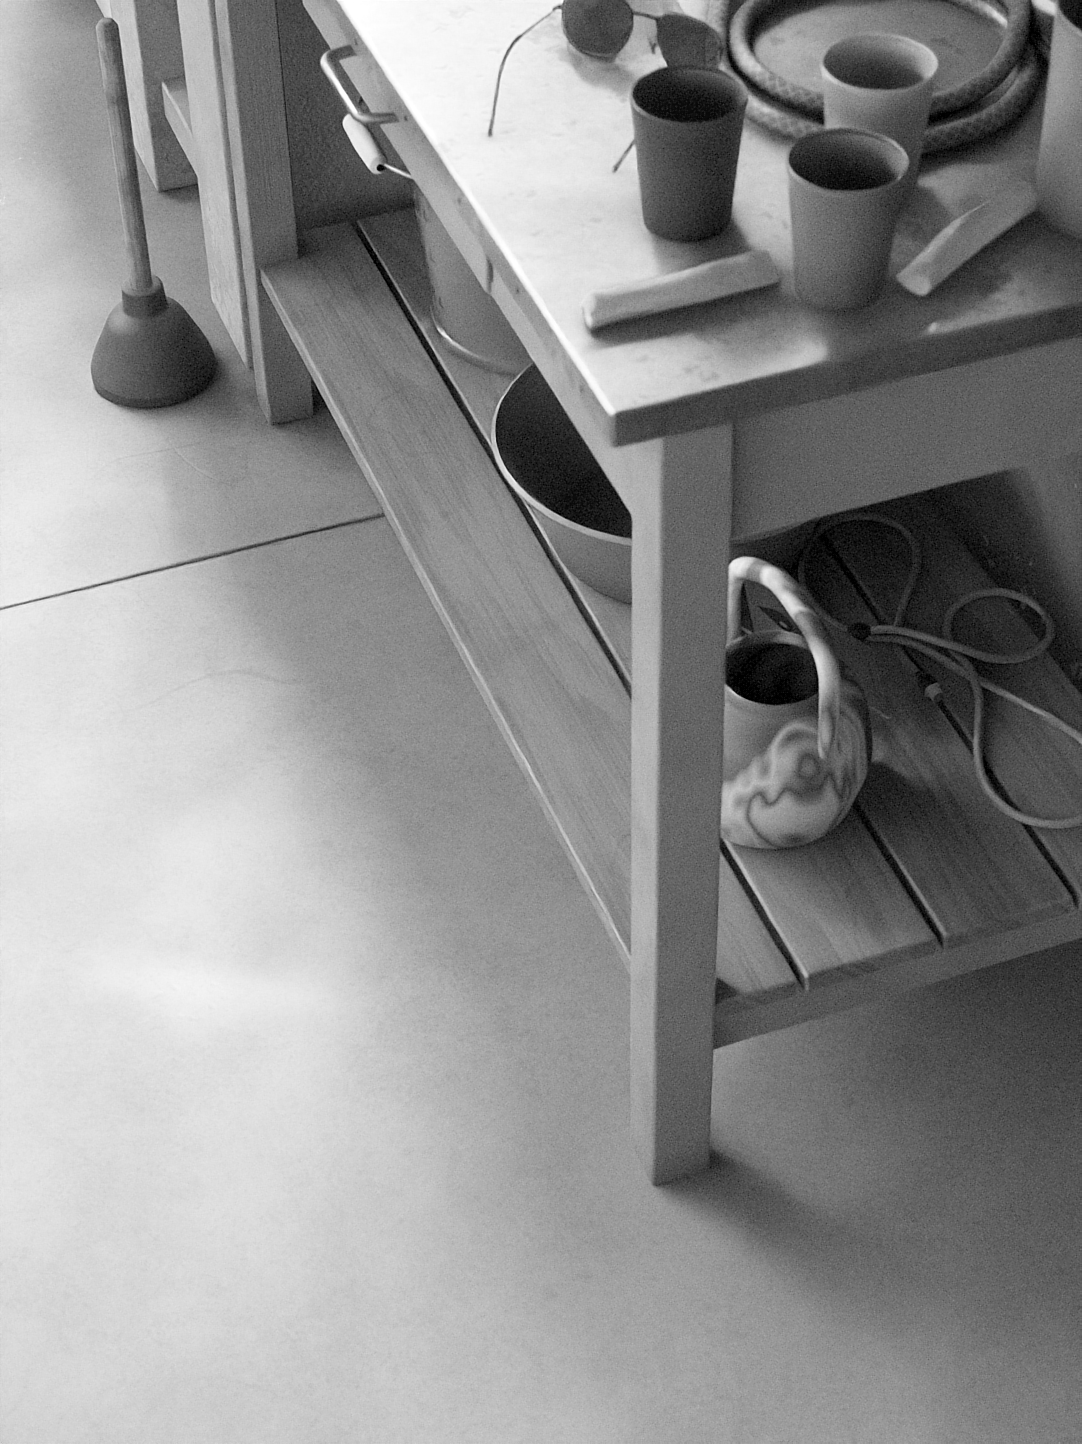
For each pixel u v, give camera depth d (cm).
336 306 281.5
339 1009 240.2
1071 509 239.1
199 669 272.3
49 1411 211.4
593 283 181.5
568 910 248.2
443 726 265.7
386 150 295.3
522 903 248.9
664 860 200.3
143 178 336.8
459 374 272.7
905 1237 221.8
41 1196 226.2
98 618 278.0
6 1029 239.2
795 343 176.3
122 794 259.8
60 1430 210.2
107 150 341.6
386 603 278.9
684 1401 211.1
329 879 251.5
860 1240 221.6
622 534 253.8
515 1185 226.2
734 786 219.7
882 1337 215.0
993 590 246.7
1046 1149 227.8
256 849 254.4
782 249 184.0
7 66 356.9
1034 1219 222.8
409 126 199.1
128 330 300.1
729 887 222.2
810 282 177.6
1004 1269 219.3
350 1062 235.9
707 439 175.9
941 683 239.1
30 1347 215.7
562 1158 228.1
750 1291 218.3
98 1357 214.9
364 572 282.4
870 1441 208.3
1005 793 230.0
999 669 240.3
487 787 259.6
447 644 274.2
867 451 183.4
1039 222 185.8
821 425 180.5
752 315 178.6
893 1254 220.6
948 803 228.6
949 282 180.9
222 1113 232.2
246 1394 212.3
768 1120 230.6
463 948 245.1
